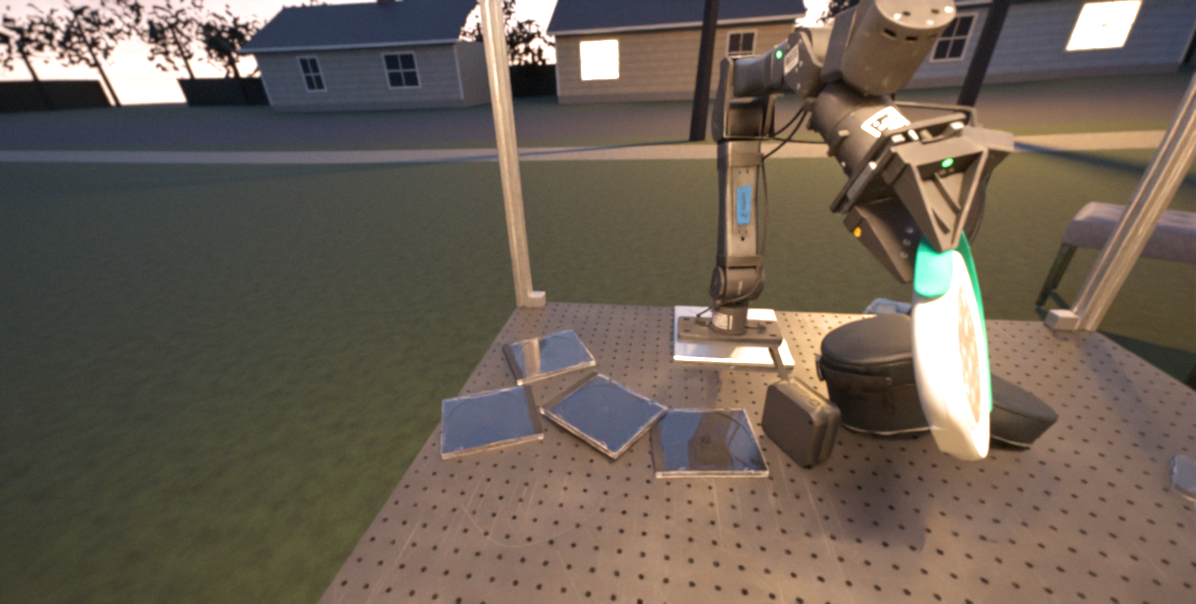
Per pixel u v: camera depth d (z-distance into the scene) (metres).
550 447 0.635
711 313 0.941
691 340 0.851
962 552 0.479
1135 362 0.756
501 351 0.863
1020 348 0.802
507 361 0.832
